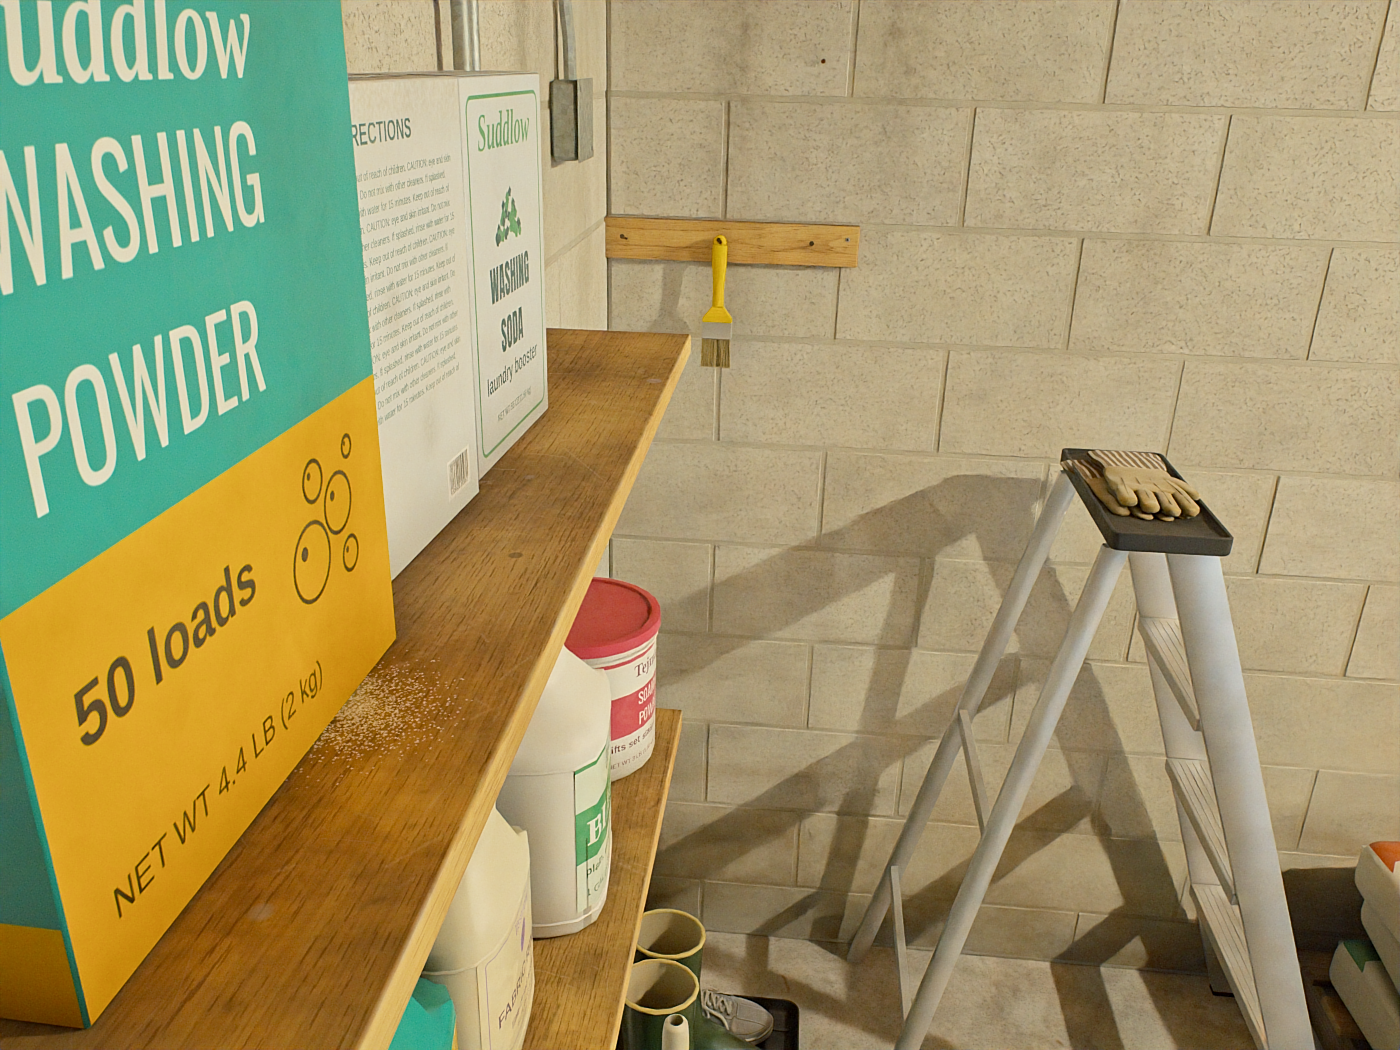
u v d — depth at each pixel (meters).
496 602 0.536
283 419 0.382
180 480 0.323
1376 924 2.210
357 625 0.456
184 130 0.313
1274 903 1.819
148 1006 0.308
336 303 0.416
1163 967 2.509
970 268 1.989
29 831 0.275
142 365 0.302
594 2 1.787
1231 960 2.130
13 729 0.264
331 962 0.324
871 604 2.251
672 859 2.537
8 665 0.259
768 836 2.486
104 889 0.301
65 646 0.279
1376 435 2.025
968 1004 2.418
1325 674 2.207
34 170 0.256
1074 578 2.185
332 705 0.437
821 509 2.189
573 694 0.858
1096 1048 2.317
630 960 0.878
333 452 0.422
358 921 0.339
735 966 2.504
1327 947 2.444
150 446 0.308
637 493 2.213
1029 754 1.787
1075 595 2.198
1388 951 2.153
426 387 0.574
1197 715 1.764
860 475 2.152
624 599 1.110
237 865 0.361
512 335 0.726
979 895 1.876
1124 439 2.074
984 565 2.194
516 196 0.712
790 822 2.467
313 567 0.412
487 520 0.629
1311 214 1.898
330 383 0.416
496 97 0.660
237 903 0.345
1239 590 2.160
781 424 2.131
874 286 2.017
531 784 0.832
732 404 2.126
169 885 0.332
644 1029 1.940
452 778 0.407
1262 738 2.274
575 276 1.774
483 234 0.656
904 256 1.993
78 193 0.272
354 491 0.444
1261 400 2.023
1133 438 2.071
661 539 2.248
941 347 2.048
